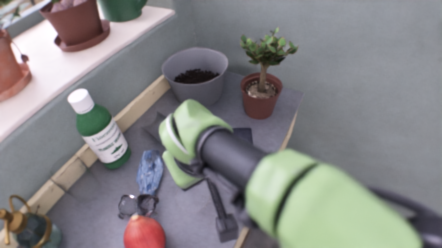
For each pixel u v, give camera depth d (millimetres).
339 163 865
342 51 578
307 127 822
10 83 420
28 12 656
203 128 185
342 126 741
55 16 454
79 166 501
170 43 687
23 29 648
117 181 502
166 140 208
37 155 429
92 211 456
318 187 98
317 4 530
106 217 447
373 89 602
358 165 821
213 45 777
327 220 89
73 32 498
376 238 81
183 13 691
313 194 96
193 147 185
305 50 629
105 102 547
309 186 99
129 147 543
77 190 490
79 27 496
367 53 547
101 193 483
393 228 82
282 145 589
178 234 421
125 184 496
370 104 637
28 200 435
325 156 878
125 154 521
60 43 557
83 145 528
